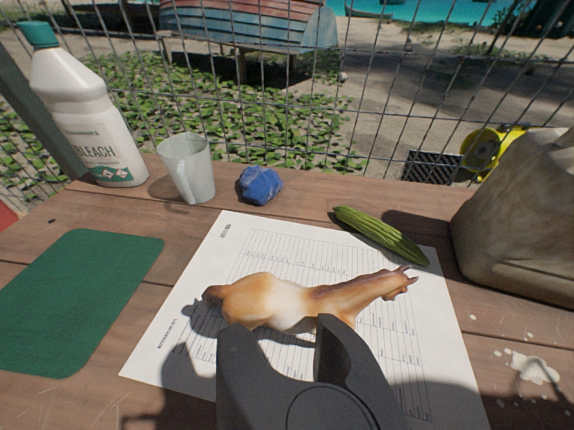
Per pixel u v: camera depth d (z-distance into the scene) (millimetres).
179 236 419
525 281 331
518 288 343
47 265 366
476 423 249
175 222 444
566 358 299
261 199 471
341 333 160
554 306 349
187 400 255
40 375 265
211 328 308
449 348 301
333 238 428
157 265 375
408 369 282
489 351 301
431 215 483
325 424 99
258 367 125
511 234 300
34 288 338
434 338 309
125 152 466
